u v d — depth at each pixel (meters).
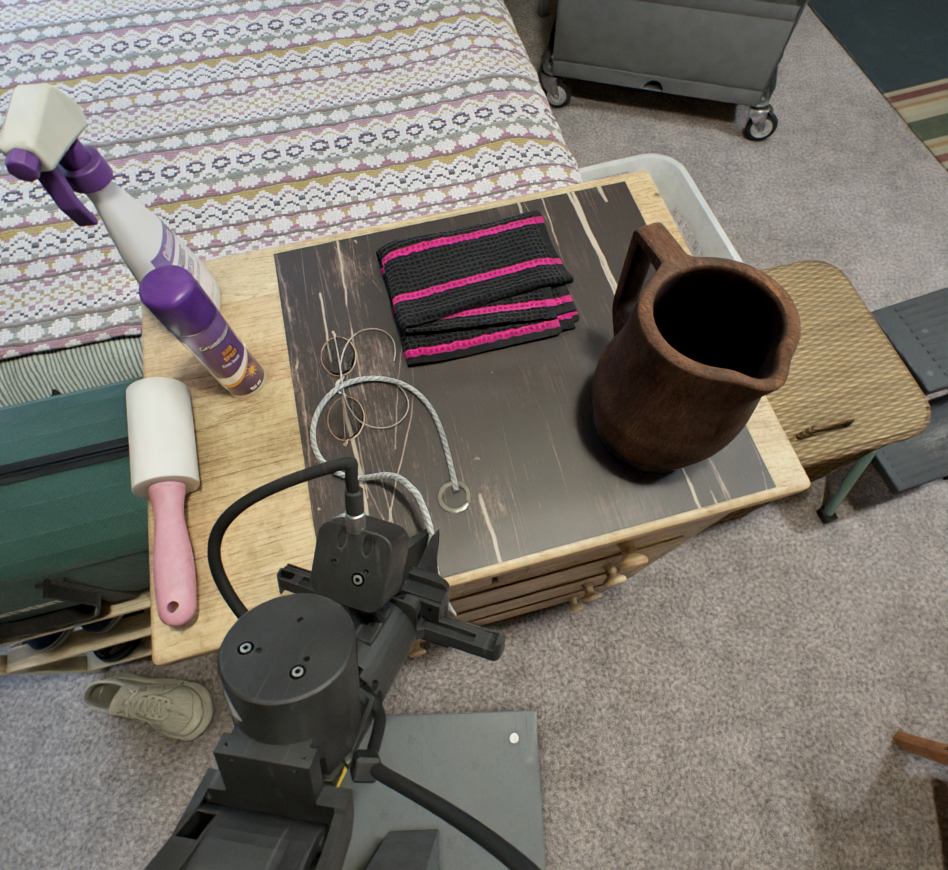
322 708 0.249
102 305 0.868
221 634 0.458
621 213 0.630
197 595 0.470
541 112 1.032
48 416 0.677
